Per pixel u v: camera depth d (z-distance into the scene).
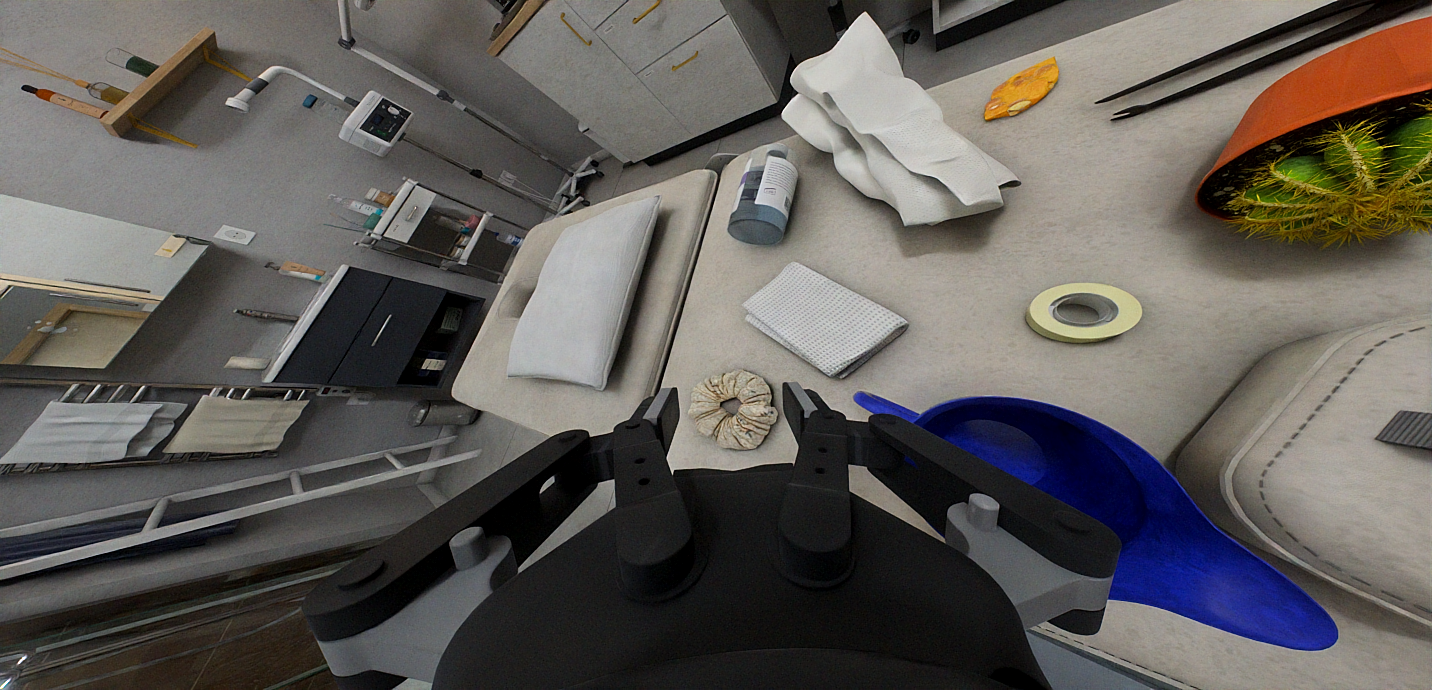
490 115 2.211
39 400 1.127
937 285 0.296
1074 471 0.197
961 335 0.271
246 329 1.457
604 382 0.442
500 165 2.271
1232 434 0.161
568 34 1.243
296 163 1.565
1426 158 0.134
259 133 1.481
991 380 0.249
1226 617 0.101
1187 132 0.244
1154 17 0.293
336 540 1.352
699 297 0.465
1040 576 0.055
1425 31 0.151
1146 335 0.215
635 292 0.516
